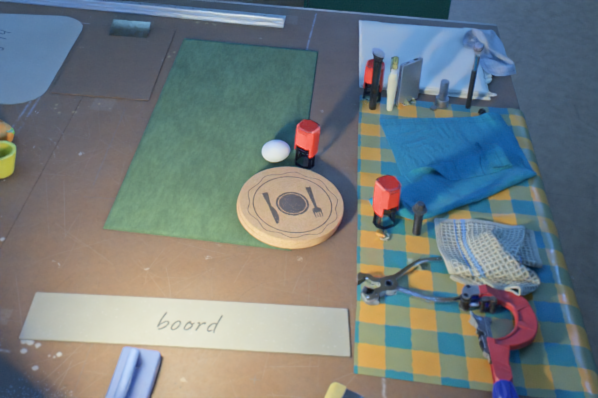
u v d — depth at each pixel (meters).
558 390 1.241
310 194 1.566
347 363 1.271
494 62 2.021
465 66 2.008
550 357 1.289
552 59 3.802
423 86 1.924
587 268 2.683
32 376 1.234
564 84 3.622
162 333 1.303
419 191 1.611
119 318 1.325
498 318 1.357
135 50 2.029
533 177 1.658
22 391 1.212
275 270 1.426
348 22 2.199
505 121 1.828
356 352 1.288
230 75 1.947
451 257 1.440
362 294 1.374
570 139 3.277
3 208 1.538
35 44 2.040
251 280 1.405
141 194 1.577
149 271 1.415
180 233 1.491
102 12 2.198
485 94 1.910
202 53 2.029
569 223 2.860
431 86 1.925
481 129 1.798
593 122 3.383
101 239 1.476
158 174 1.629
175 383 1.230
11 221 1.509
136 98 1.851
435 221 1.541
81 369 1.246
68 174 1.625
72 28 2.114
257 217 1.503
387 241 1.496
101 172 1.633
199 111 1.817
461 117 1.834
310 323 1.330
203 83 1.913
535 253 1.463
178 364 1.258
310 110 1.841
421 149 1.729
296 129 1.639
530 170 1.655
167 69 1.966
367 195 1.601
